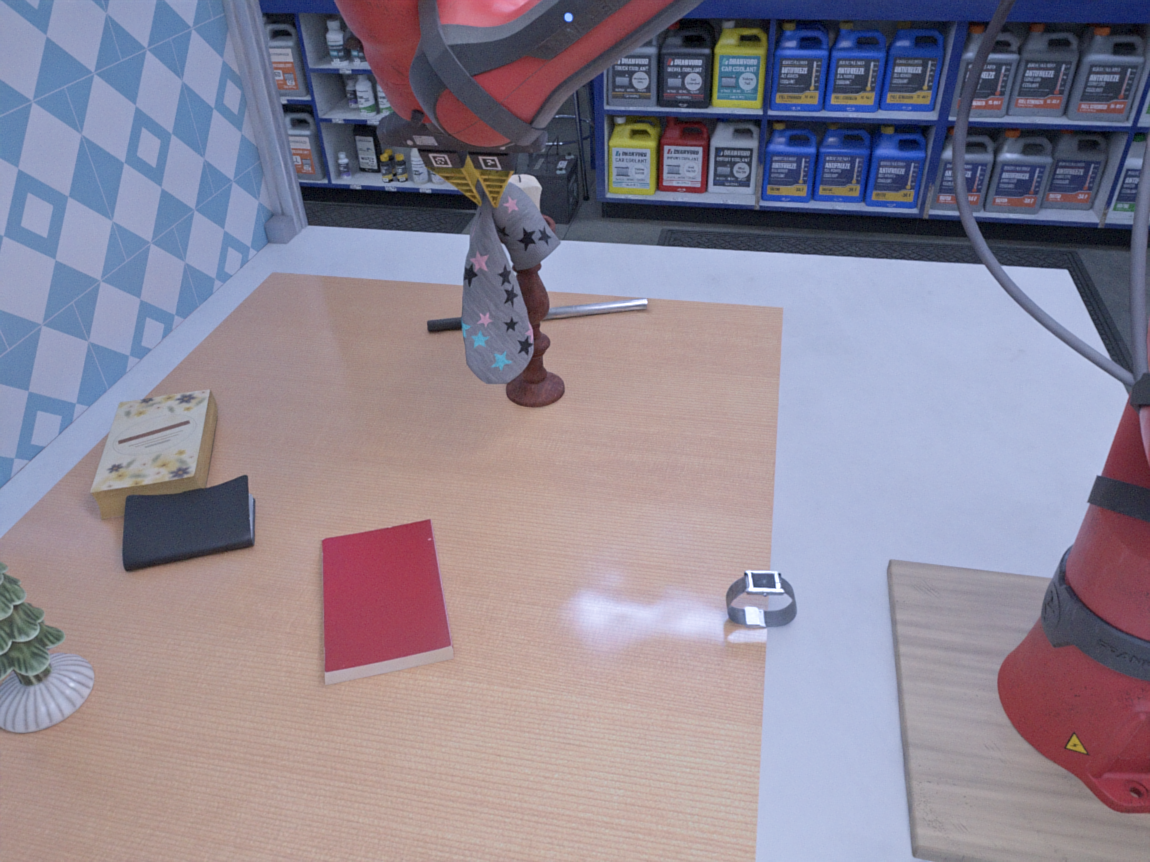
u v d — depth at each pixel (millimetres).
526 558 932
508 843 688
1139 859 644
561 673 814
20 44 1026
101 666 839
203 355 1280
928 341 1243
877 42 3277
